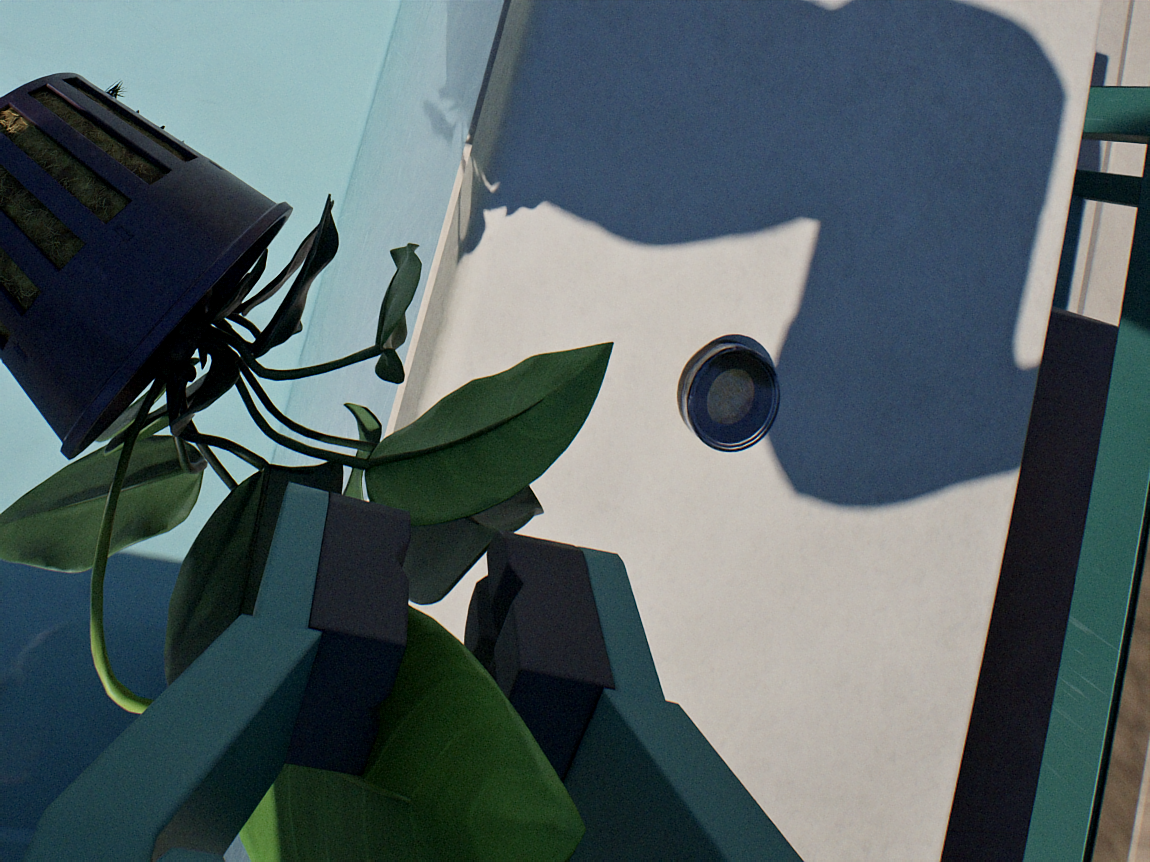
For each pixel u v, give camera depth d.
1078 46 0.280
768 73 0.252
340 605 0.064
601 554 0.078
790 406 0.246
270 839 0.071
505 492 0.102
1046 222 0.272
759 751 0.237
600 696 0.063
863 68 0.260
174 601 0.093
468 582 0.222
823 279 0.252
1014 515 0.574
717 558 0.238
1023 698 0.566
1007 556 0.571
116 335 0.092
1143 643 0.316
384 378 0.123
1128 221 0.925
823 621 0.244
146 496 0.120
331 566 0.068
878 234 0.257
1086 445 0.592
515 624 0.067
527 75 0.237
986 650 0.562
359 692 0.063
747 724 0.236
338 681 0.063
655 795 0.057
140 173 0.106
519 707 0.064
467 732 0.062
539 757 0.056
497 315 0.229
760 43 0.252
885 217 0.258
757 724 0.237
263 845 0.071
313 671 0.063
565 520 0.229
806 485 0.246
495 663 0.072
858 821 0.242
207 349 0.114
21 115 0.106
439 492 0.105
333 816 0.066
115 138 0.111
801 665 0.241
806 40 0.256
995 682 0.562
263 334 0.116
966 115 0.267
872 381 0.253
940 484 0.256
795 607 0.242
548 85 0.237
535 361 0.121
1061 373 0.591
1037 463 0.582
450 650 0.070
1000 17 0.273
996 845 0.554
